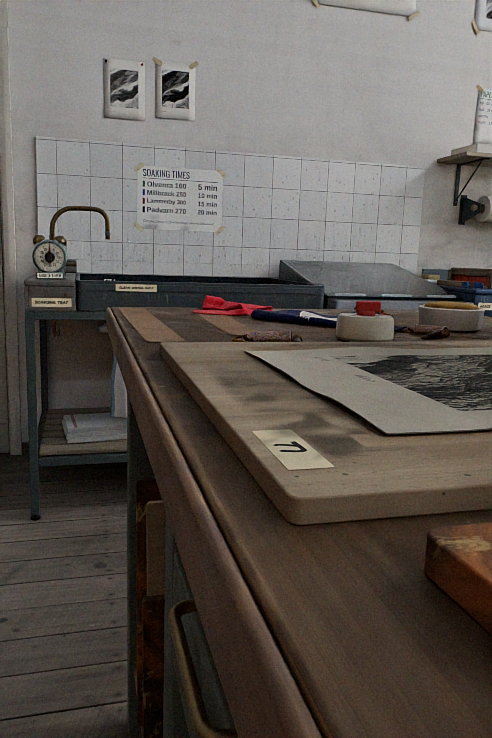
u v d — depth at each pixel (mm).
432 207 3313
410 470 268
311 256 3177
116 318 968
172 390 464
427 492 247
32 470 2227
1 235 2798
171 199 2941
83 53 2738
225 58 2897
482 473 268
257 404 379
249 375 471
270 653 161
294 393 413
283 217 3100
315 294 2393
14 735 1261
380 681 150
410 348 648
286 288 2354
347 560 210
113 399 2200
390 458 284
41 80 2715
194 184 2955
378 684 149
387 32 3073
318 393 405
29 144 2750
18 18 2648
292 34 2956
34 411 2190
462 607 182
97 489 2579
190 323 920
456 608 183
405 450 296
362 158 3161
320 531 232
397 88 3140
